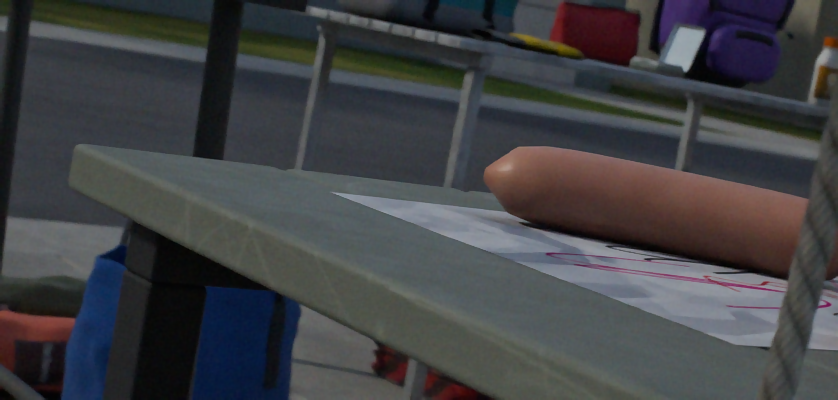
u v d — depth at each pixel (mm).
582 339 416
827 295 600
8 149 1727
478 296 451
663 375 389
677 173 630
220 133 1357
